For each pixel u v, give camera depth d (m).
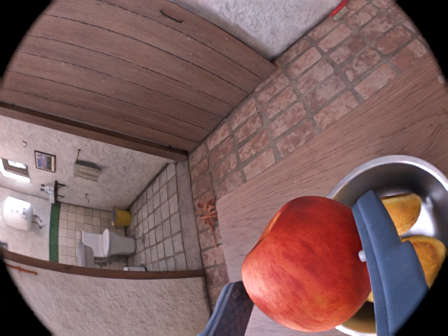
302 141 1.174
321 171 0.273
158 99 1.451
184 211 1.967
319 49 1.157
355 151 0.238
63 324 0.701
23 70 0.817
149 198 2.690
